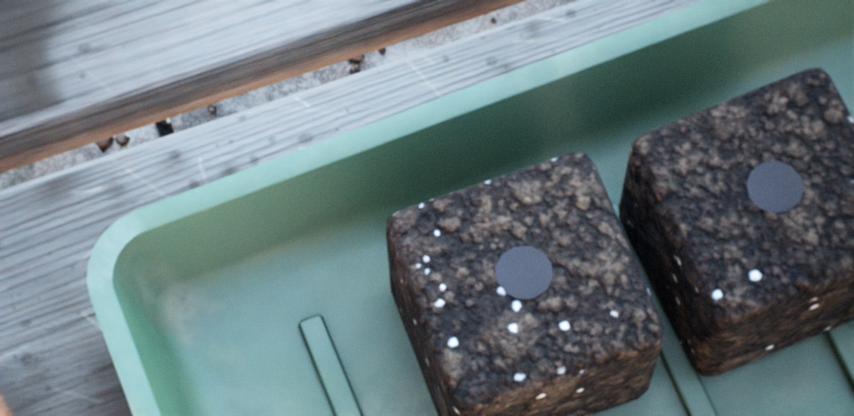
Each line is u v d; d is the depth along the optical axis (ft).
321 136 1.739
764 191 1.535
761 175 1.539
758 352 1.618
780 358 1.657
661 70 1.681
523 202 1.537
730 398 1.647
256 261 1.680
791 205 1.531
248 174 1.619
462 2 1.810
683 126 1.556
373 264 1.690
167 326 1.663
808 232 1.525
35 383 1.673
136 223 1.608
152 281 1.647
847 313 1.618
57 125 1.760
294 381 1.659
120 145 3.941
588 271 1.518
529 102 1.652
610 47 1.649
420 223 1.533
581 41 1.763
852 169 1.540
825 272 1.517
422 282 1.519
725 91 1.724
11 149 1.771
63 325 1.688
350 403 1.643
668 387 1.651
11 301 1.696
